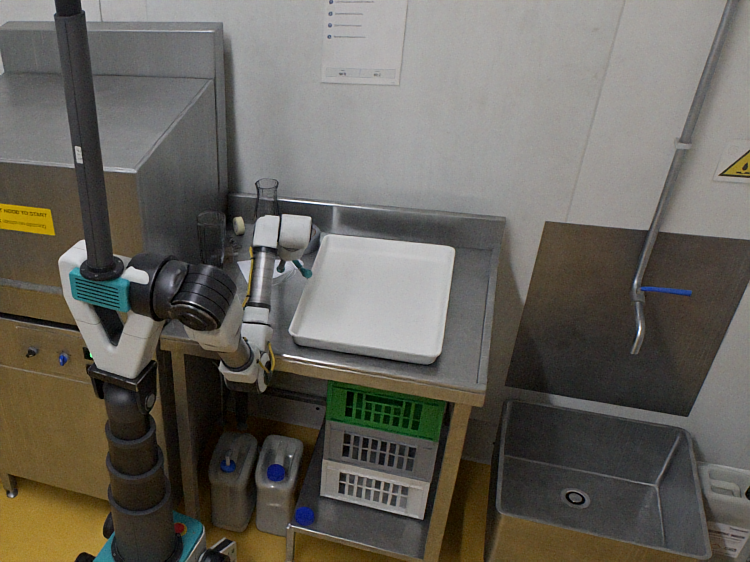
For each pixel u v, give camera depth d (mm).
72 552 2638
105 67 2306
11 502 2847
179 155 2023
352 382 1901
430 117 2137
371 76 2133
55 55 2351
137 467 1857
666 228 2058
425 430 2100
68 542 2673
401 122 2177
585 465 2509
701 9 1756
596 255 2170
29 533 2724
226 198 2470
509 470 2561
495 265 2130
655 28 1812
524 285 2311
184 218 2139
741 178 1916
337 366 1891
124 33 2218
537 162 2092
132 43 2226
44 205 1948
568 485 2486
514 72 1987
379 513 2340
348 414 2217
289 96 2264
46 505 2816
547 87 1976
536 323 2362
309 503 2401
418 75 2085
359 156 2284
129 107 2091
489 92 2038
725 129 1873
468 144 2138
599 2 1826
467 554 2449
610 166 2025
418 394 1842
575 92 1957
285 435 2946
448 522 2551
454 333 1948
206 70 2183
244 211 2466
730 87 1820
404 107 2149
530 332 2388
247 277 2252
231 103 2350
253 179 2471
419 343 1930
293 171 2398
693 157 1935
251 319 1862
